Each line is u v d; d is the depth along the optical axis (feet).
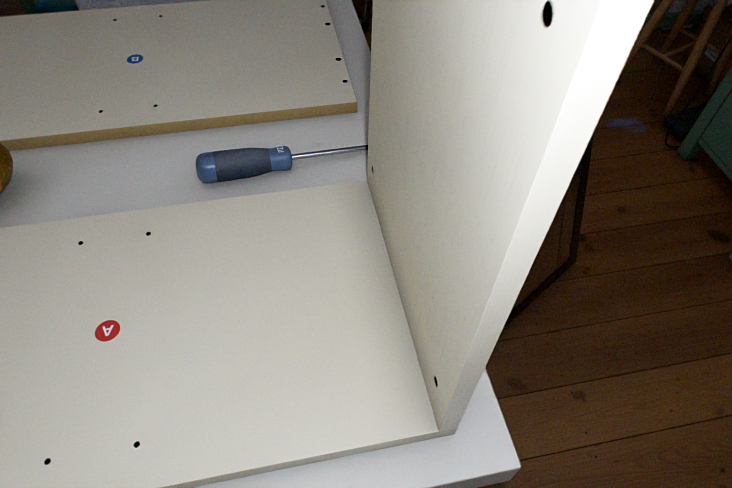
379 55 1.416
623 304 4.639
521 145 0.677
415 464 1.375
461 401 1.231
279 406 1.406
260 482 1.340
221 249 1.717
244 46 2.422
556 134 0.600
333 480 1.347
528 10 0.610
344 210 1.831
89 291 1.609
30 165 2.002
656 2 6.868
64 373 1.449
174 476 1.294
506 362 4.278
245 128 2.158
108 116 2.104
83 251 1.700
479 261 0.890
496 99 0.731
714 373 4.261
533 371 4.236
